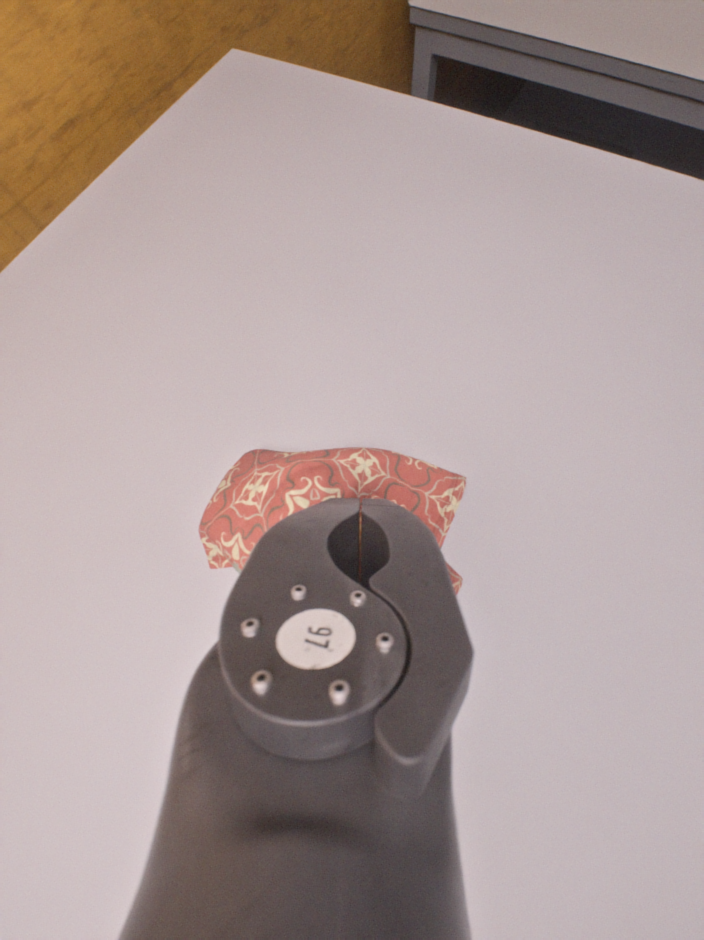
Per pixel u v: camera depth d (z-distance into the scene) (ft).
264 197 1.233
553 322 1.029
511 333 1.025
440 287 1.084
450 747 0.270
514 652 0.784
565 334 1.016
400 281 1.098
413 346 1.027
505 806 0.704
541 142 1.252
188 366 1.042
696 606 0.793
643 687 0.752
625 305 1.035
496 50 2.464
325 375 1.012
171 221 1.220
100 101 1.391
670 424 0.922
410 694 0.251
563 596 0.813
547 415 0.945
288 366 1.026
